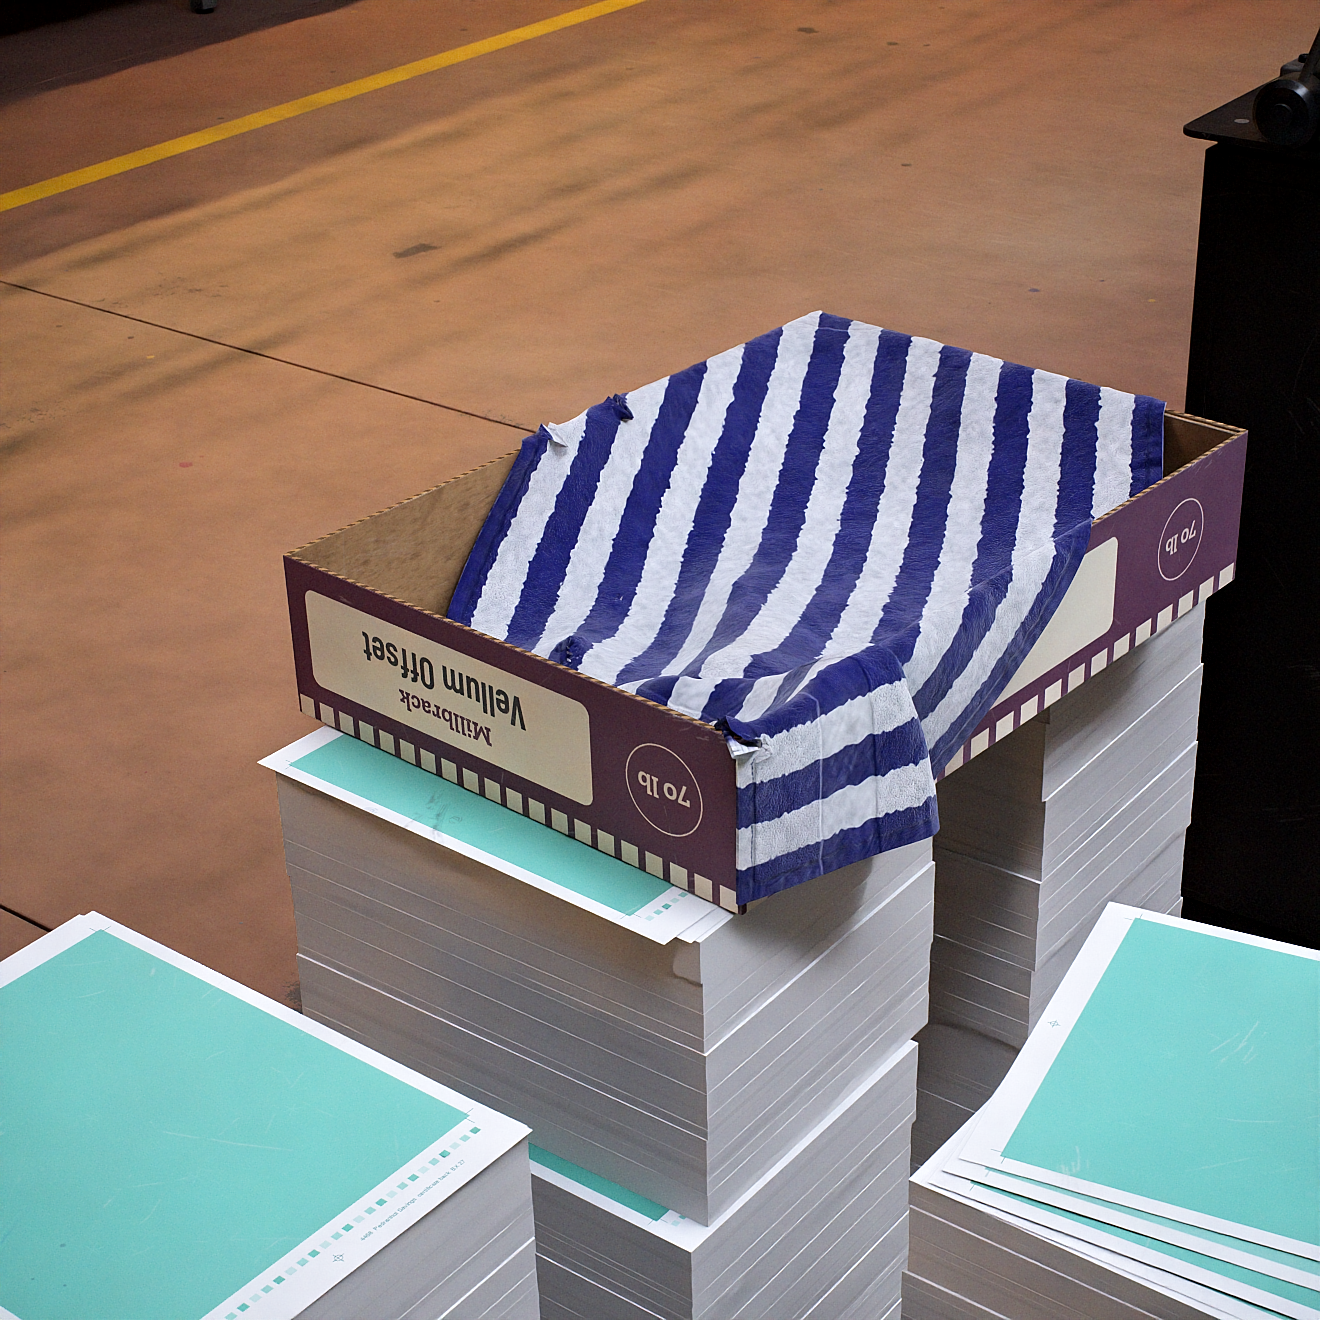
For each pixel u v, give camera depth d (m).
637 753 1.281
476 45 5.352
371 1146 1.119
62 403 3.562
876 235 4.143
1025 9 5.517
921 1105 1.770
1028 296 3.860
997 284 3.913
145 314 3.888
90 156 4.674
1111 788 1.676
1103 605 1.473
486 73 5.142
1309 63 1.847
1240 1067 1.169
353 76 5.147
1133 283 3.901
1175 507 1.506
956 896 1.669
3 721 2.729
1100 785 1.659
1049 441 1.614
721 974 1.286
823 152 4.577
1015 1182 1.102
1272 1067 1.169
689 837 1.279
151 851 2.483
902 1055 1.479
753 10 5.572
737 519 1.621
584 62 5.201
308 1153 1.116
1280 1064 1.171
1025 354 3.639
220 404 3.544
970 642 1.348
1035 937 1.640
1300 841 2.181
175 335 3.800
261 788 2.587
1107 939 1.266
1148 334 3.700
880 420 1.673
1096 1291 1.064
